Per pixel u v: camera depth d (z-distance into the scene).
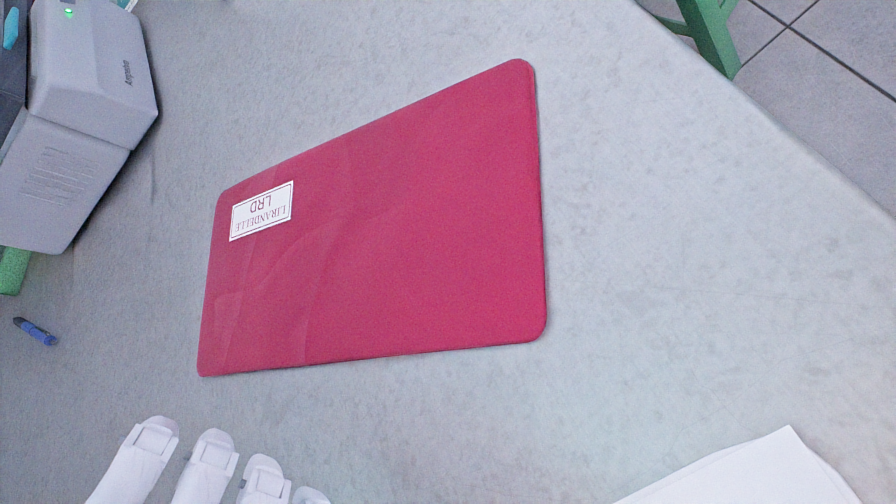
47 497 0.445
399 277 0.250
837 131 0.955
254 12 0.416
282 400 0.292
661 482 0.167
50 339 0.502
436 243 0.242
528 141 0.226
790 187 0.167
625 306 0.190
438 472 0.221
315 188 0.306
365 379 0.258
